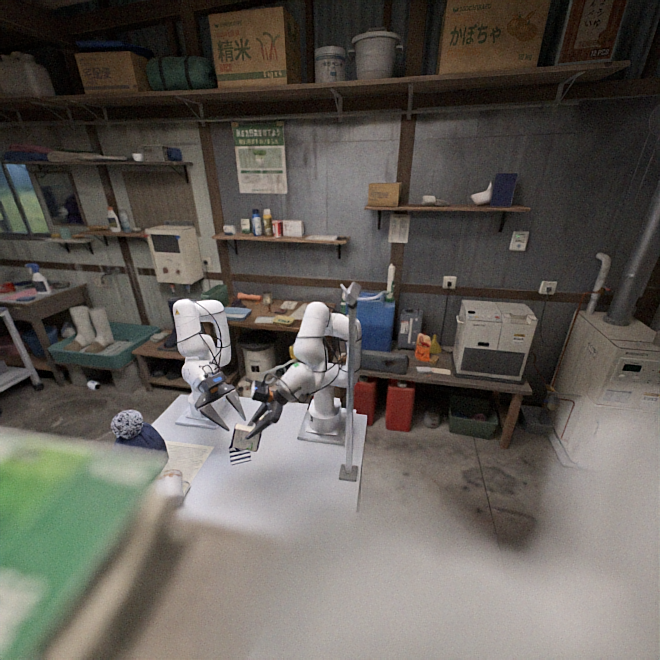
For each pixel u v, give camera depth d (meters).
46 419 2.654
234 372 2.957
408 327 2.440
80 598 0.220
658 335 1.804
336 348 2.868
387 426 2.481
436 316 2.553
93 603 0.215
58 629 0.206
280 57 1.835
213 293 2.424
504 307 2.126
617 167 1.951
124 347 3.006
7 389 3.021
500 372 2.157
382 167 2.207
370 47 1.757
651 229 1.826
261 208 2.498
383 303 2.355
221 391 1.153
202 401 1.107
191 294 2.960
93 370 3.049
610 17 1.523
